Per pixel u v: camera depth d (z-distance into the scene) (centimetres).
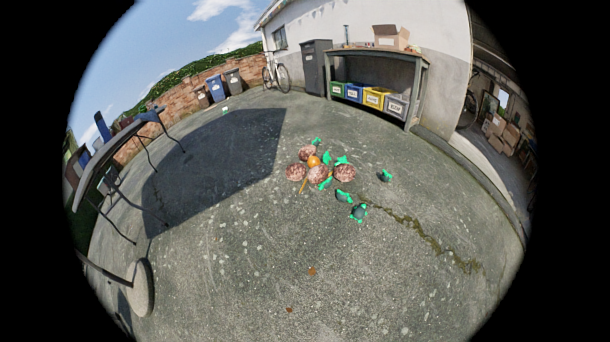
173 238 57.5
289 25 191.5
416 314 19.4
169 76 280.1
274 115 167.6
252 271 46.9
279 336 25.1
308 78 199.9
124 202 90.3
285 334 25.9
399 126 116.8
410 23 46.9
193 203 77.9
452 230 38.5
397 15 49.7
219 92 370.8
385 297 31.1
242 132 145.0
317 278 43.1
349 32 117.3
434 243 39.0
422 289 26.8
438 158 76.8
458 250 29.5
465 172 59.6
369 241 50.2
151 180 113.4
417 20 37.3
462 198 47.4
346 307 32.3
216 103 396.9
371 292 34.4
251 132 140.2
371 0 52.6
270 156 102.7
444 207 49.3
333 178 79.2
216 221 66.6
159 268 40.2
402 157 83.7
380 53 81.7
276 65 229.1
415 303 23.6
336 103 176.8
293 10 148.2
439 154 79.8
